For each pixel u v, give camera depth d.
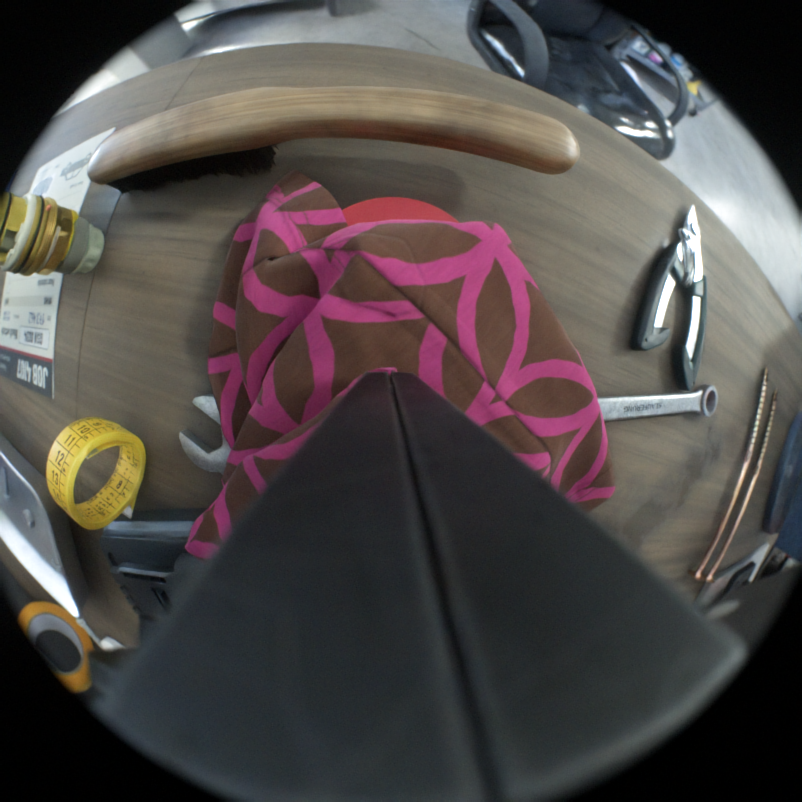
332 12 0.729
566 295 0.139
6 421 0.134
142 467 0.141
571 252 0.136
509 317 0.113
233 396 0.134
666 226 0.133
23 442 0.138
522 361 0.121
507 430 0.126
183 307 0.133
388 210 0.113
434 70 0.117
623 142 0.125
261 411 0.117
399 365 0.110
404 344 0.108
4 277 0.114
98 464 0.143
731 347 0.146
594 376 0.145
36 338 0.127
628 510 0.158
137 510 0.148
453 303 0.105
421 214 0.114
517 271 0.109
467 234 0.100
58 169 0.105
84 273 0.125
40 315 0.125
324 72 0.115
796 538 0.114
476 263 0.103
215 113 0.085
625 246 0.135
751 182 0.904
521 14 0.261
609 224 0.133
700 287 0.131
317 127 0.094
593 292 0.139
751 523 0.177
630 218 0.133
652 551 0.165
